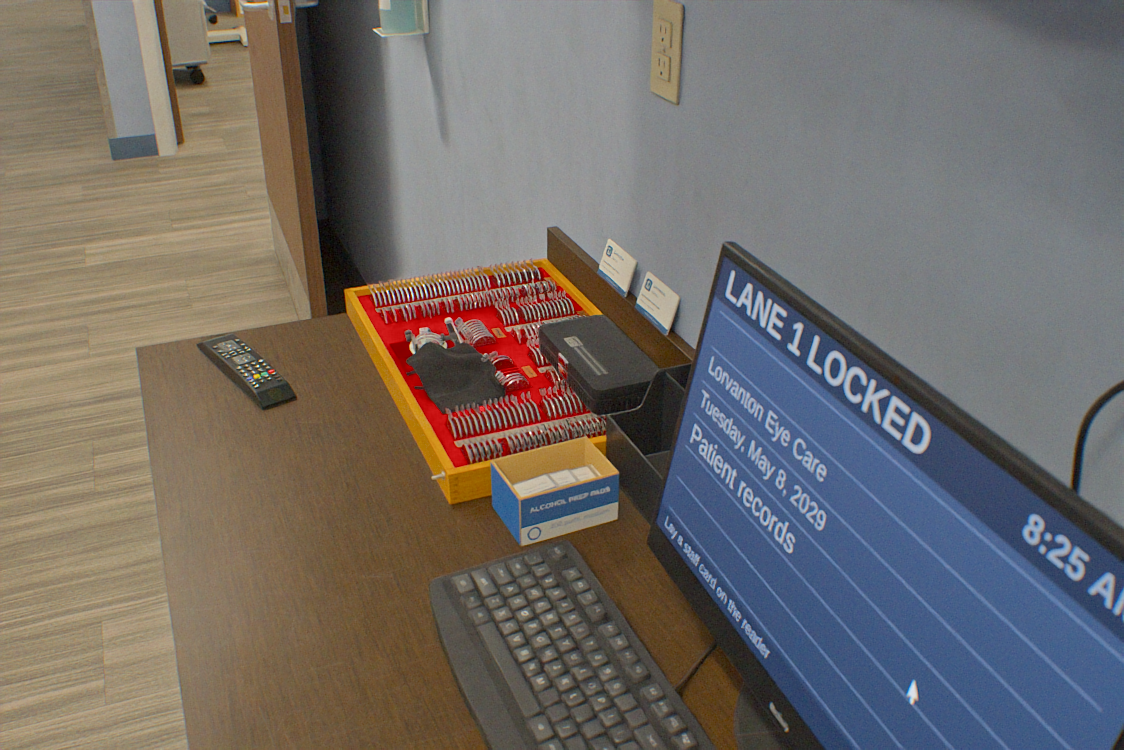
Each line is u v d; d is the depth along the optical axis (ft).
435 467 4.057
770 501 2.791
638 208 4.650
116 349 10.457
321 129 11.958
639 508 3.885
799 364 2.677
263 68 10.096
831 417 2.559
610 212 4.938
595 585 3.439
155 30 15.163
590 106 4.930
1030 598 2.001
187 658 3.245
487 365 4.608
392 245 9.532
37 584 7.372
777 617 2.759
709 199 4.053
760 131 3.638
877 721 2.398
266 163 11.611
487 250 6.857
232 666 3.216
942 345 2.973
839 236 3.329
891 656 2.357
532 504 3.657
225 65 21.066
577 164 5.202
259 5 8.433
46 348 10.479
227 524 3.836
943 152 2.828
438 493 4.003
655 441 4.159
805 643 2.648
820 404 2.598
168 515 3.882
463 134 6.888
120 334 10.742
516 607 3.339
